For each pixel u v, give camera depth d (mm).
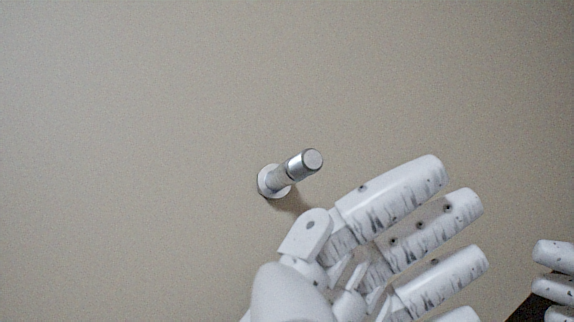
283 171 195
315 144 257
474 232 280
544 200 308
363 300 111
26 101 209
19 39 215
